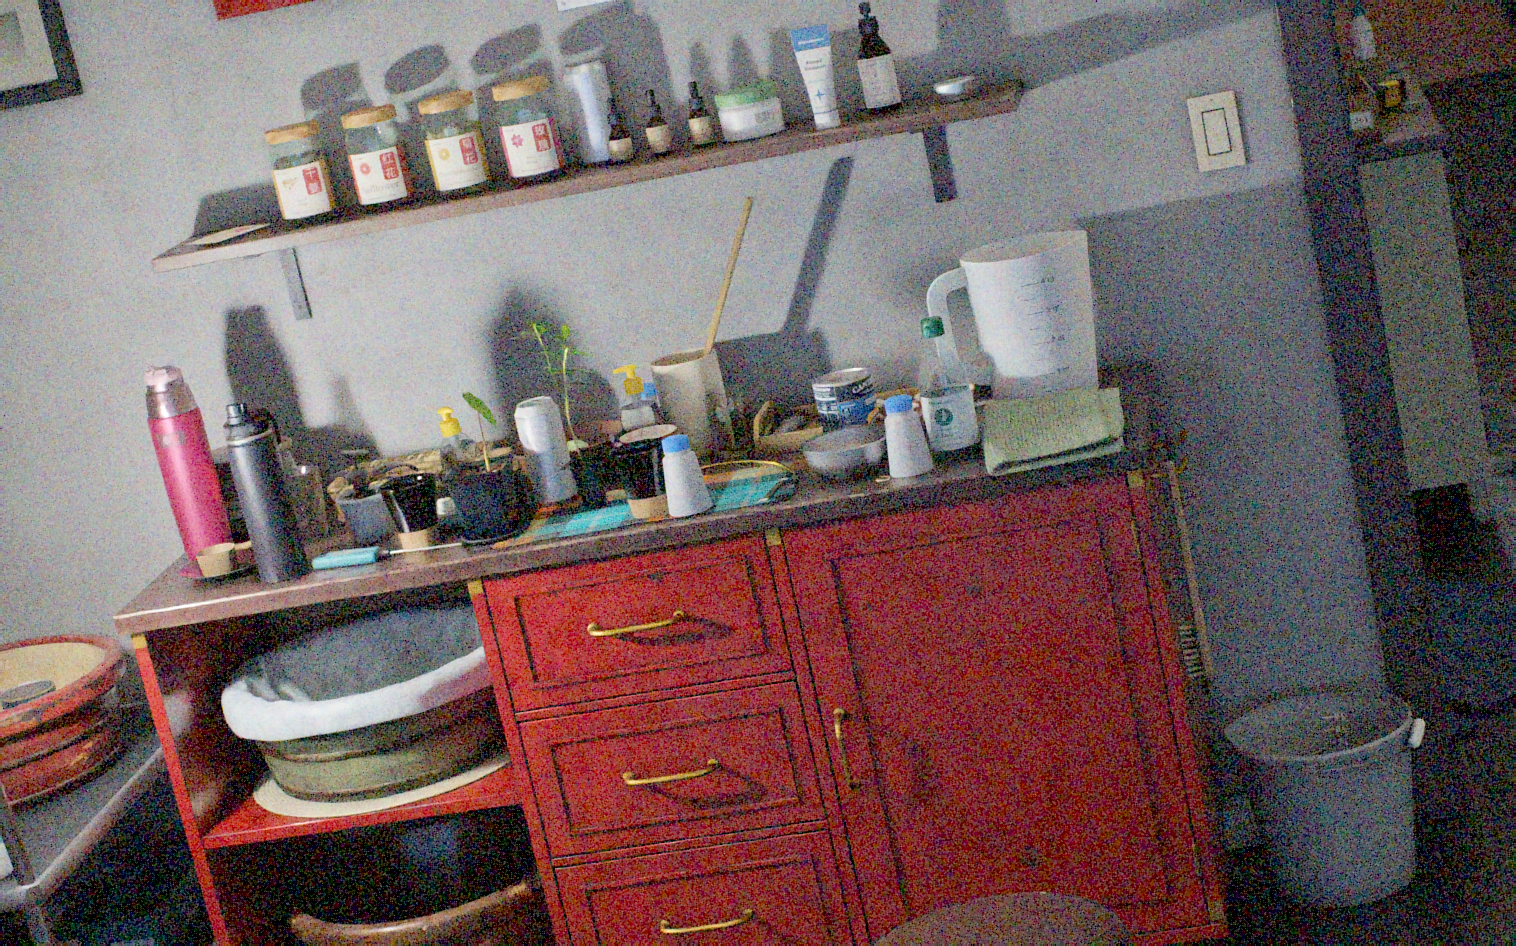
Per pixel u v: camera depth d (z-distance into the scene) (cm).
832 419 420.7
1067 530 399.9
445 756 432.5
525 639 416.0
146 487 471.7
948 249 441.7
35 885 400.8
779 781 416.5
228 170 454.7
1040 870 414.5
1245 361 439.9
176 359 464.8
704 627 411.6
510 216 450.2
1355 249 431.2
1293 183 431.4
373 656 464.4
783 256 445.7
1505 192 913.2
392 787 430.9
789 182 442.3
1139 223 436.4
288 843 466.8
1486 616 534.5
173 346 464.2
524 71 443.5
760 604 409.4
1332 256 432.0
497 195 429.9
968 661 407.3
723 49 438.1
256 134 452.4
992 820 413.4
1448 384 585.1
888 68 424.7
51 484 474.0
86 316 465.0
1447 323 581.7
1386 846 428.5
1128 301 439.9
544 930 446.8
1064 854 413.3
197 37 449.4
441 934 433.3
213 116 452.6
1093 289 440.2
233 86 450.8
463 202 430.9
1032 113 434.1
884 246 443.0
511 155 432.1
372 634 464.6
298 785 436.2
